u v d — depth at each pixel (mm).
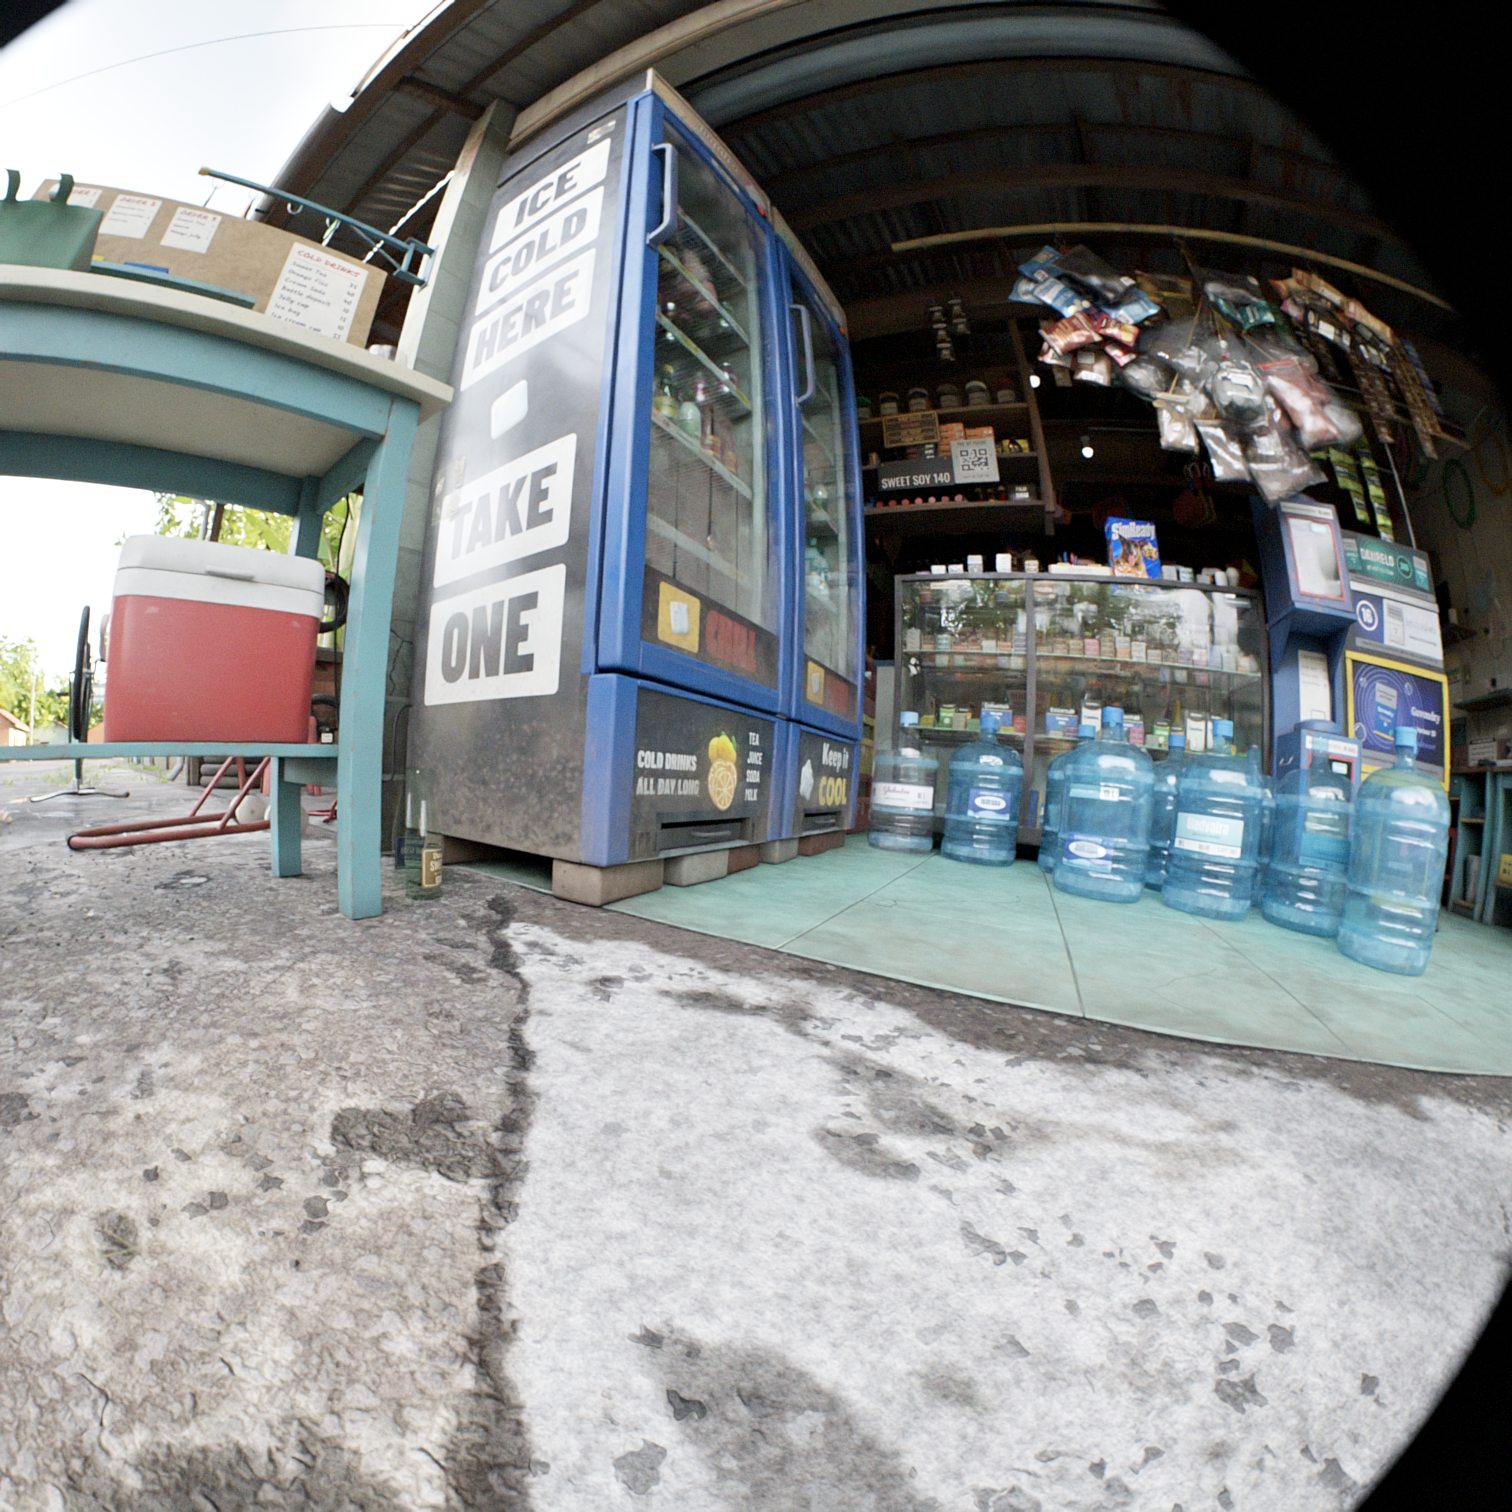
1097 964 643
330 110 712
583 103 801
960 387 2478
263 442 714
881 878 1313
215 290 553
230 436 672
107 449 572
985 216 1252
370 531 670
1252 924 826
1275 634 979
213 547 571
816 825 1646
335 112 727
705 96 772
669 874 1111
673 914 892
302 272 726
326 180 1109
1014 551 2882
